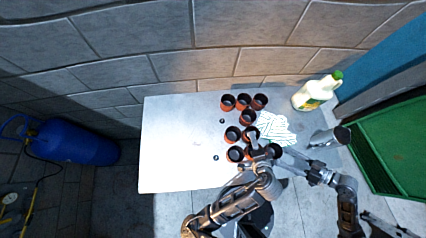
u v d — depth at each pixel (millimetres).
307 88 672
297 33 499
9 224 651
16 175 735
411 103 949
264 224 1085
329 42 540
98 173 1475
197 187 646
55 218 934
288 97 832
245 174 668
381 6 393
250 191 382
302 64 674
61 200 1016
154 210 1349
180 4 381
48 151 771
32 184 807
